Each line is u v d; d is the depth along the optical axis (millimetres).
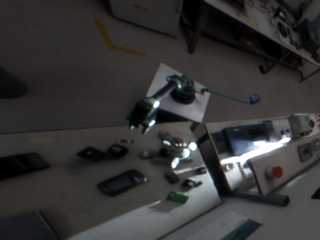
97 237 672
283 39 2112
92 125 1175
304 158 1337
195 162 1030
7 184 532
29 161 558
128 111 1345
